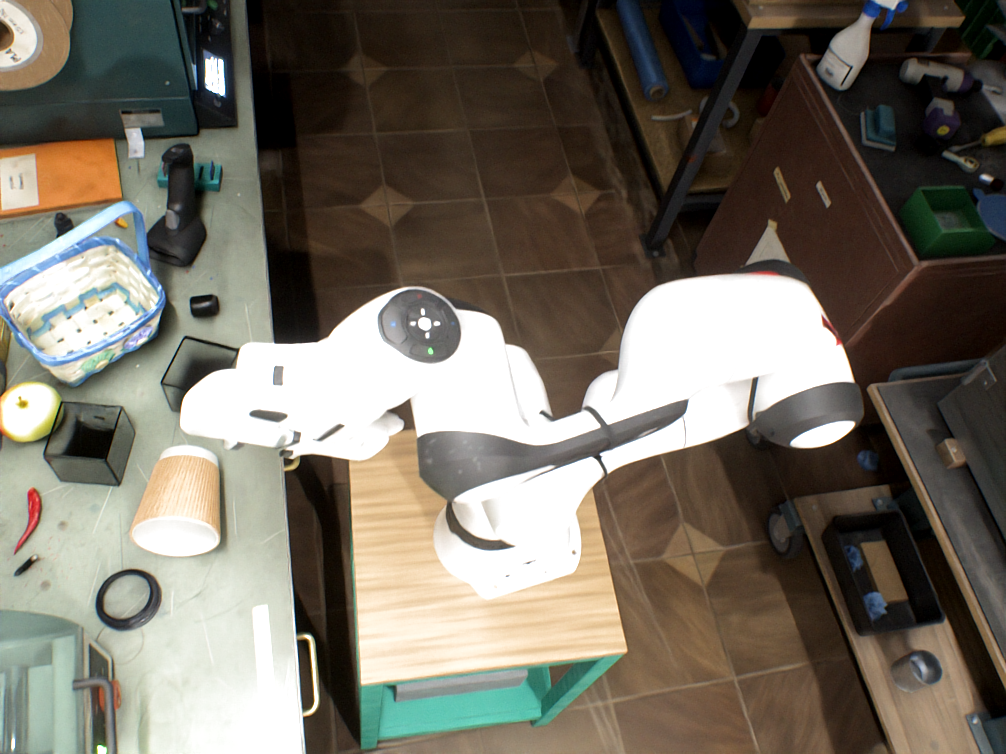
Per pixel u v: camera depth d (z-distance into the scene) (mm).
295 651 1045
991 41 3200
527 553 1219
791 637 1984
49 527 1083
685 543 2071
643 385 787
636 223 2604
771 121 1925
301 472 2036
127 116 1386
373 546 1276
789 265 963
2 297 1117
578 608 1268
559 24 3056
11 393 1104
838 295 1748
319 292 2316
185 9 1266
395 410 2156
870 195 1622
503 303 2379
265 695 1014
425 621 1228
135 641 1026
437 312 701
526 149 2709
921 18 1944
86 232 1050
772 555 2086
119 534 1091
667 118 2533
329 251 2393
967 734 1701
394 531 1292
